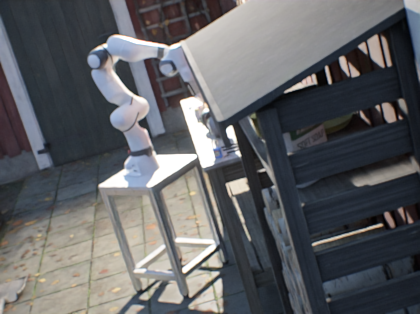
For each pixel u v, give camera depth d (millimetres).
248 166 3544
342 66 3173
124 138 7813
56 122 7709
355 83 2212
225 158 3849
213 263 4867
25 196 7204
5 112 7637
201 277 4739
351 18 2297
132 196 6414
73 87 7635
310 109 2220
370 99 2228
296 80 2134
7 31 7440
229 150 3947
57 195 6972
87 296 4918
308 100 2212
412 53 2185
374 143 2264
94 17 7481
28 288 5278
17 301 5133
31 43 7490
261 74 2323
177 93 7707
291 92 3493
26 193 7280
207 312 4317
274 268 3686
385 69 2210
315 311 2365
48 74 7580
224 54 2813
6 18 7408
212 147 3883
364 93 2222
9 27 7432
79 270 5327
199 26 7595
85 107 7697
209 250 4702
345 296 2384
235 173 3877
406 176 2299
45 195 7070
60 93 7638
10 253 5972
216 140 3866
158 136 7847
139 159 4524
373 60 2678
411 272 2579
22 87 7568
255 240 4358
